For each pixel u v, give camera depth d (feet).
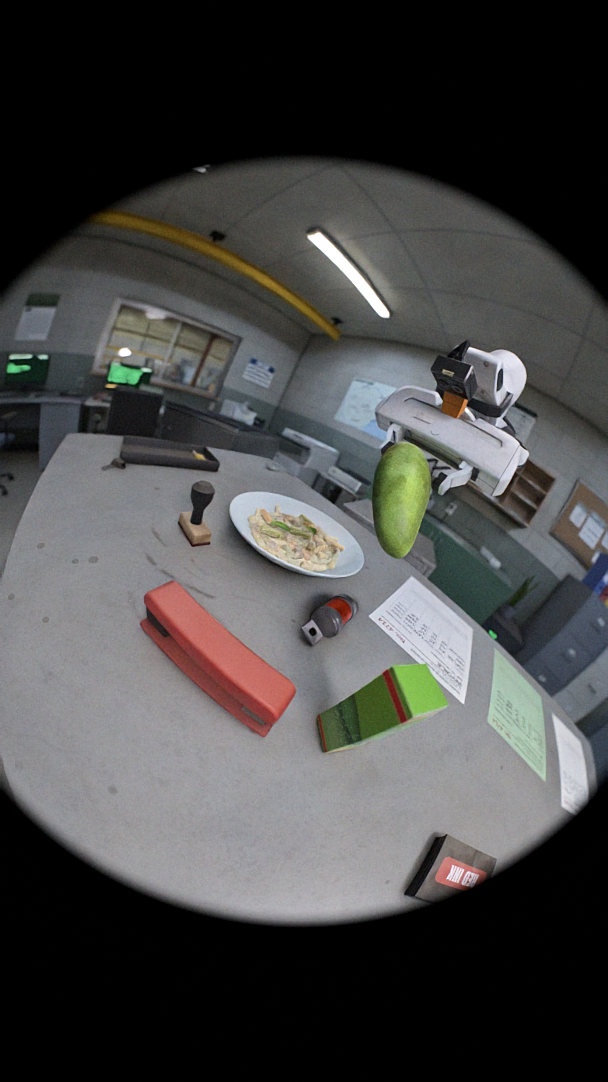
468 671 0.997
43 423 3.625
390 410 0.857
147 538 0.889
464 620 1.530
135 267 2.972
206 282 4.994
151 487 1.240
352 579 1.353
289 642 0.787
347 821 0.296
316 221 1.832
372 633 1.007
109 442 1.518
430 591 1.709
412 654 0.974
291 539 1.193
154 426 4.989
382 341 7.117
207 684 0.515
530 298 1.350
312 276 4.299
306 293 5.496
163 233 1.710
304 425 10.464
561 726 0.681
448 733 0.614
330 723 0.502
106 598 0.574
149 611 0.548
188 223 1.770
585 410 2.628
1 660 0.214
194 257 3.616
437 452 0.800
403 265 2.565
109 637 0.487
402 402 0.848
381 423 0.932
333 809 0.325
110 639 0.484
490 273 1.465
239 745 0.422
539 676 3.198
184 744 0.367
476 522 6.015
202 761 0.350
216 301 5.879
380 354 7.319
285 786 0.361
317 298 5.663
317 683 0.680
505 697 0.877
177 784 0.276
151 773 0.270
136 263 2.856
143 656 0.504
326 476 7.878
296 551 1.129
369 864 0.172
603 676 1.791
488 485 0.640
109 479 1.096
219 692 0.512
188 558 0.916
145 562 0.781
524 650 3.984
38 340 2.537
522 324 2.168
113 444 1.518
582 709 1.987
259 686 0.448
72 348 3.768
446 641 1.179
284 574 1.120
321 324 6.806
